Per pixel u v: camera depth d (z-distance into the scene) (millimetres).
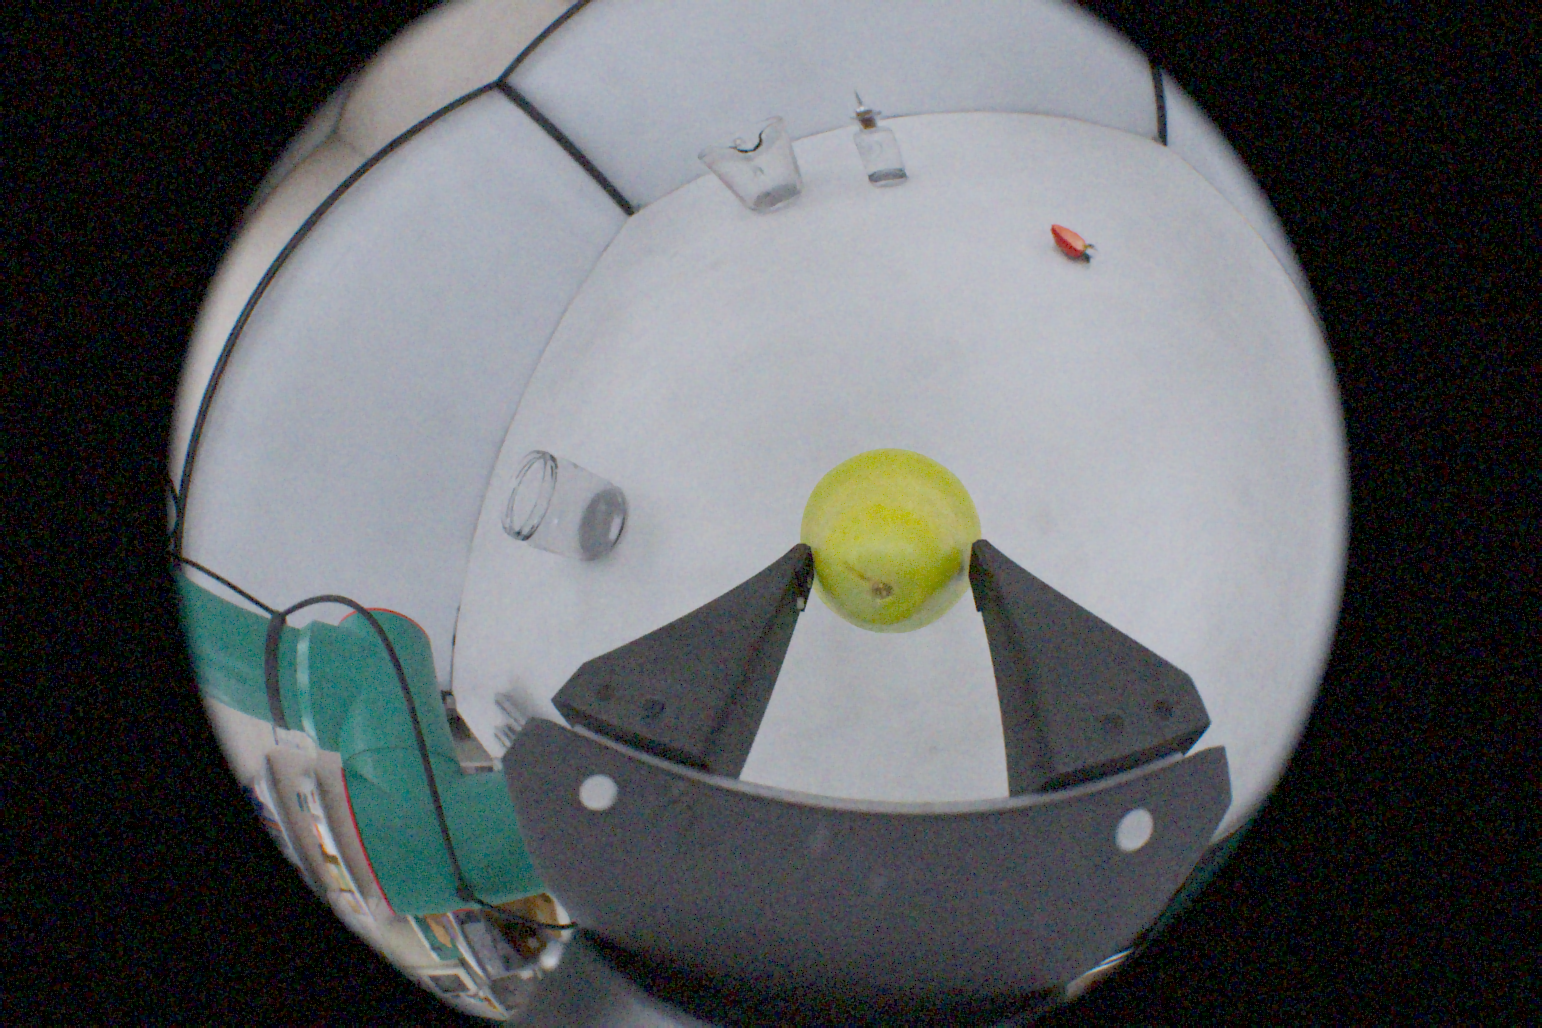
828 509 108
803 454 270
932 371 242
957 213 280
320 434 256
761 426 297
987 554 86
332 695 100
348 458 310
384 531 372
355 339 287
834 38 275
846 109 451
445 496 482
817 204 392
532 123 431
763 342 331
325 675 102
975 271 249
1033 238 228
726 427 314
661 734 51
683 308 424
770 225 417
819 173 432
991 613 75
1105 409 169
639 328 459
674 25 249
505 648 378
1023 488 188
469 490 525
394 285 324
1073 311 195
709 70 380
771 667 78
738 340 349
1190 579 108
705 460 313
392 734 122
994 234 251
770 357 320
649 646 74
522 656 355
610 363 461
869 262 308
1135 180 158
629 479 352
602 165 633
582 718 59
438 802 95
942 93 341
